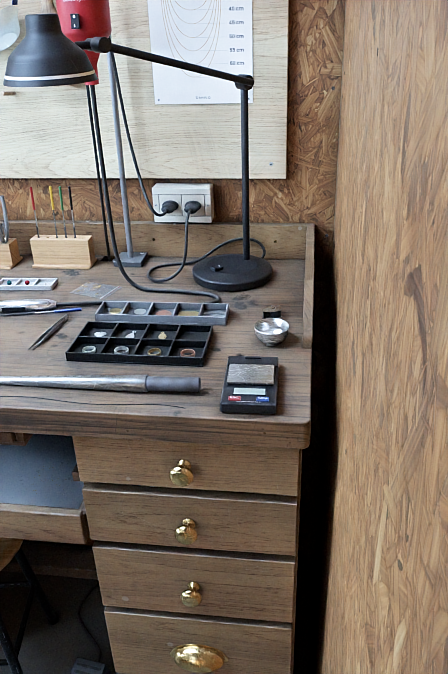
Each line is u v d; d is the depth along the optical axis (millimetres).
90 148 1271
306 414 833
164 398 877
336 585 801
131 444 887
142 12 1139
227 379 872
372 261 508
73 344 994
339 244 1051
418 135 308
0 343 1033
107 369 950
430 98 279
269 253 1327
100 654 1530
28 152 1291
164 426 849
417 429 284
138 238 1349
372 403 471
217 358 970
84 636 1584
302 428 822
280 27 1122
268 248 1322
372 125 545
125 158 1272
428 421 260
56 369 954
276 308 1086
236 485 898
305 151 1238
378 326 450
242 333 1041
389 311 394
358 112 716
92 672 1446
